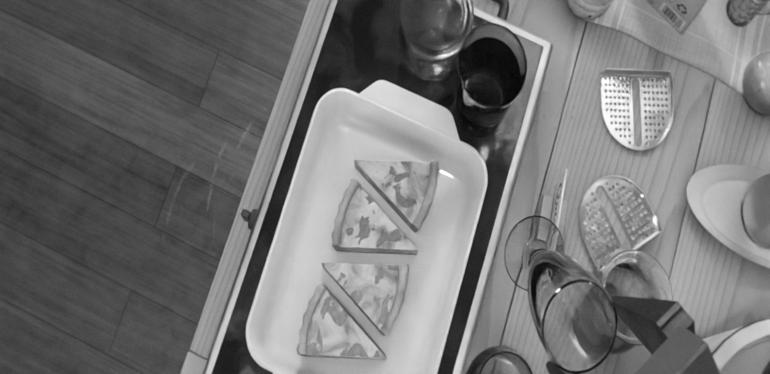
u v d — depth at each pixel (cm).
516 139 96.0
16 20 186.8
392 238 90.2
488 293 98.7
